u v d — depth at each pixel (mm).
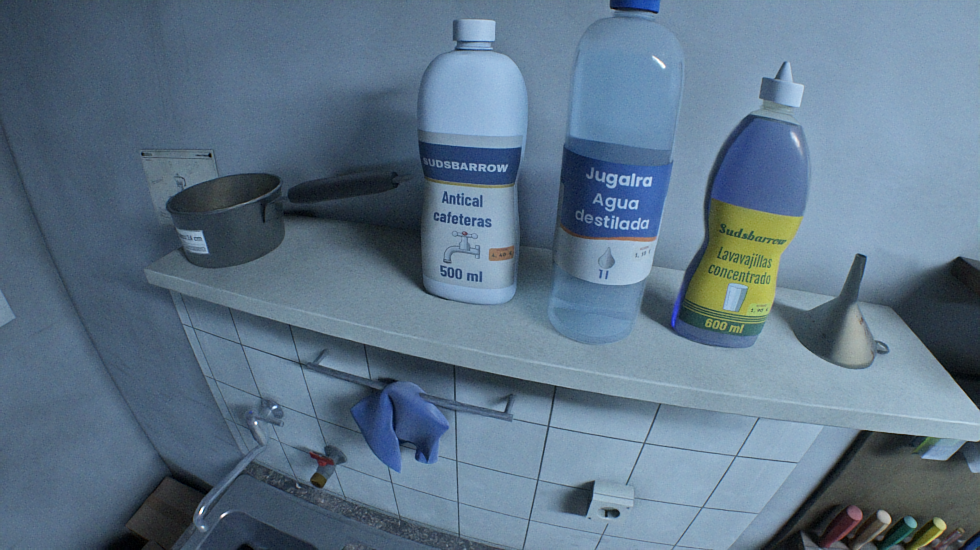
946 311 378
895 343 338
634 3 237
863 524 532
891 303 399
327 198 405
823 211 383
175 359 907
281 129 518
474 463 724
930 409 257
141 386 1082
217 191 502
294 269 439
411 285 419
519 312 384
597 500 629
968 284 328
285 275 428
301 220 558
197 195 480
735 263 305
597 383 320
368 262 457
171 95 540
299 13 435
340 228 535
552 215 477
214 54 489
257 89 498
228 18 458
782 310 392
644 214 285
